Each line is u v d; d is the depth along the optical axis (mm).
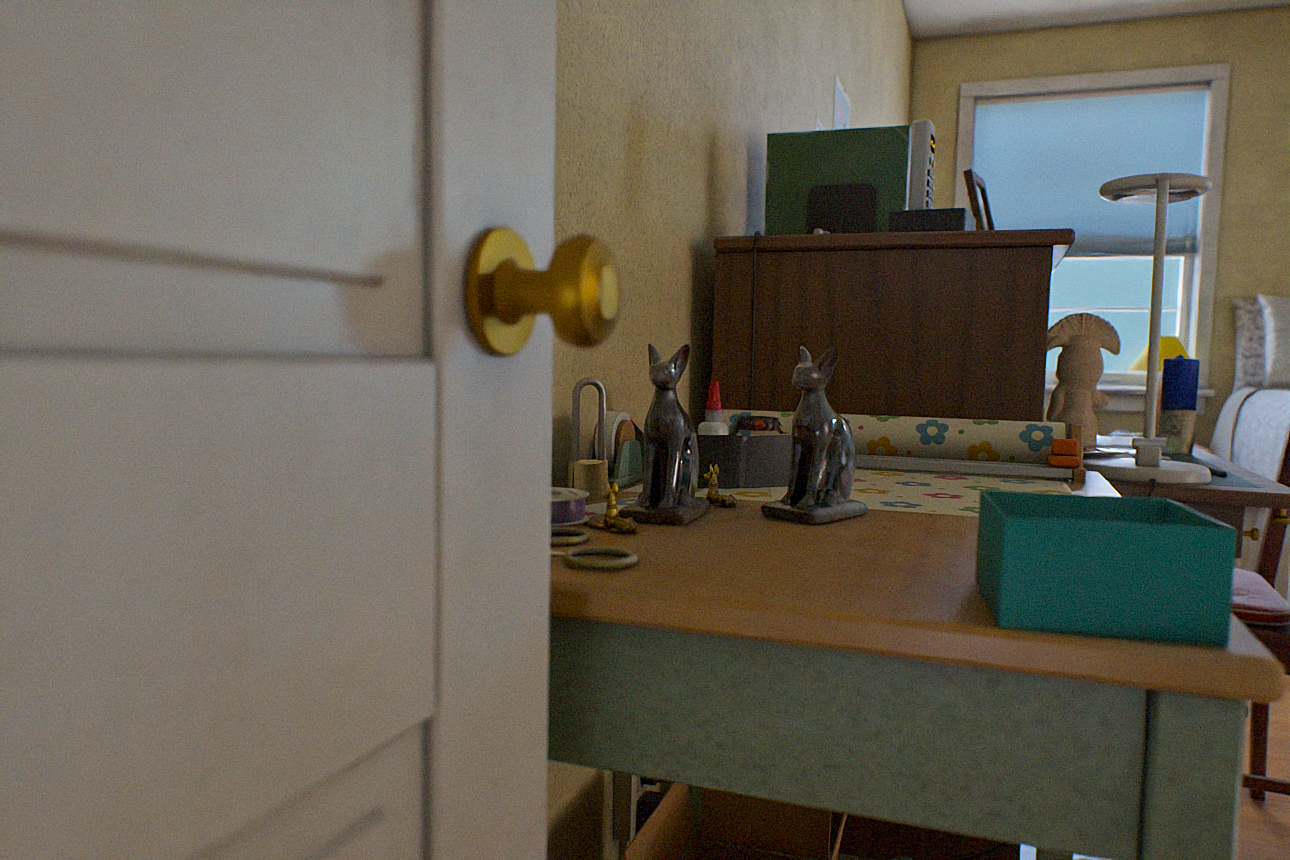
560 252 429
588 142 1092
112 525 274
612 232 1172
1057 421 1680
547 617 530
